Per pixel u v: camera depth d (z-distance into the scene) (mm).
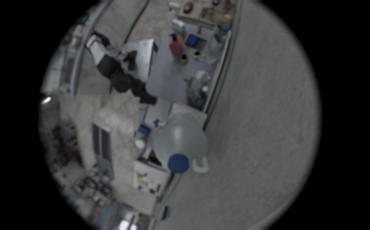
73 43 405
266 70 144
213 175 240
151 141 735
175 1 974
